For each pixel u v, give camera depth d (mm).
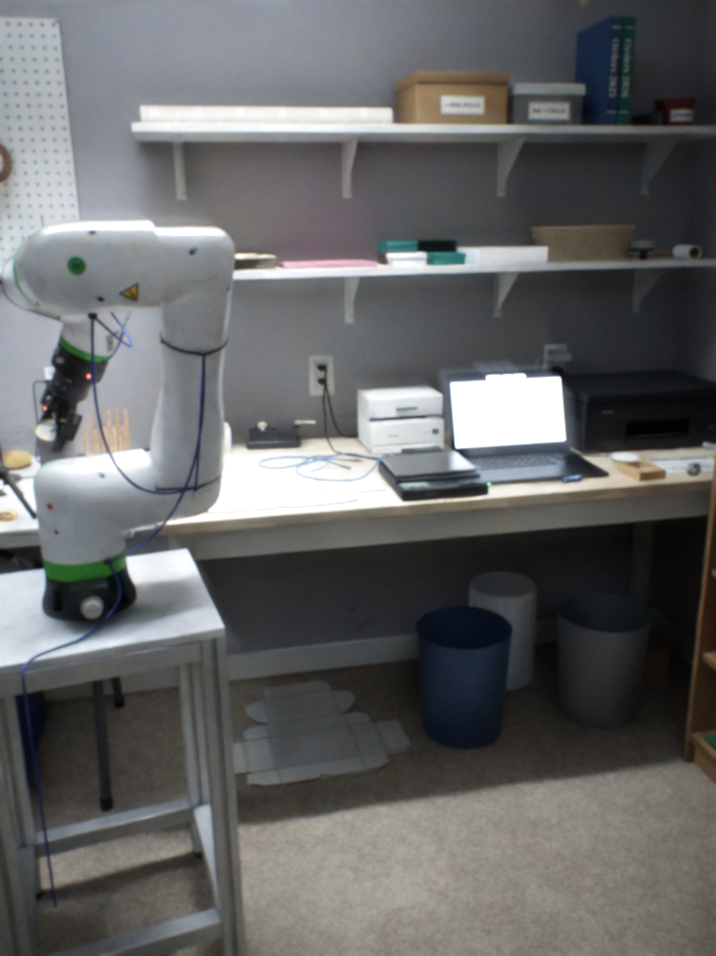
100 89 2079
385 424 2218
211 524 1765
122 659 1314
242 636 2558
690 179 2445
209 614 1403
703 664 2074
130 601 1440
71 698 2495
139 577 1558
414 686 2532
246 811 2001
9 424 2254
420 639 2211
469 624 2368
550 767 2144
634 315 2526
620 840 1887
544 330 2482
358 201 2276
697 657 2067
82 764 2188
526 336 2476
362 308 2357
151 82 2098
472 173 2316
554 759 2176
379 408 2222
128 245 1142
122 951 1453
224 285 1235
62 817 1991
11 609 1434
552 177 2363
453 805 2010
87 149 2110
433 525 1907
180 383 1315
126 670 1321
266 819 1973
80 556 1368
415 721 2353
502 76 2057
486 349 2463
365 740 2254
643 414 2209
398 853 1859
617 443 2217
